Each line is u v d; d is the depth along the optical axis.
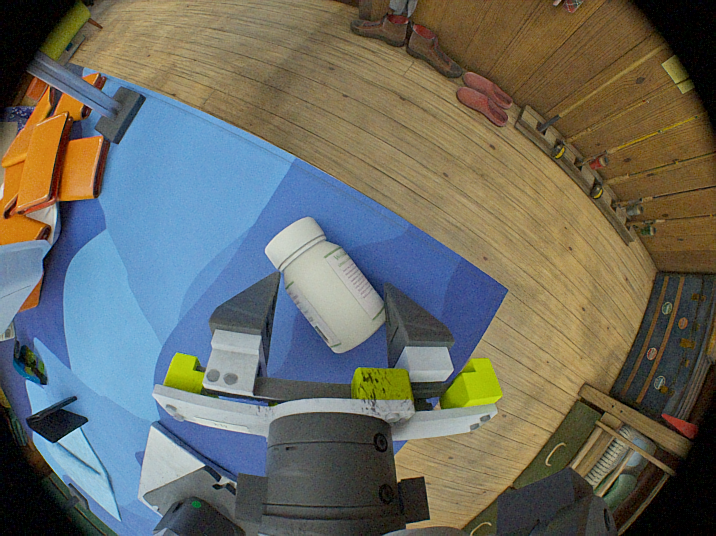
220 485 0.194
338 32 1.053
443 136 1.067
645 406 0.758
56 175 0.154
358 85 1.060
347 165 1.066
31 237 0.138
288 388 0.108
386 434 0.094
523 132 1.053
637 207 0.800
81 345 0.202
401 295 0.166
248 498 0.068
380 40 1.056
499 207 1.074
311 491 0.066
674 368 0.671
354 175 1.067
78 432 0.199
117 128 0.187
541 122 1.010
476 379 0.116
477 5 0.650
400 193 1.070
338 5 1.049
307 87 1.058
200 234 0.202
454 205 1.072
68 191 0.169
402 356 0.129
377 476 0.075
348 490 0.067
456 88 1.064
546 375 1.090
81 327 0.202
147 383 0.203
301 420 0.088
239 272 0.203
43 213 0.187
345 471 0.073
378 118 1.063
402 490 0.079
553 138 1.014
